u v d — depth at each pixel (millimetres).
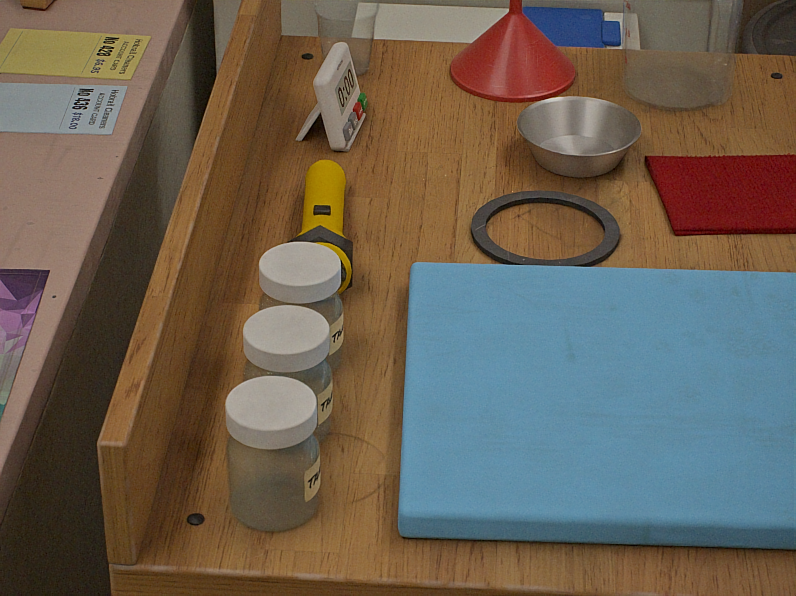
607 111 1699
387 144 1697
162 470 1302
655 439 1298
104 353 1713
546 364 1371
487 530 1236
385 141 1702
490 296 1445
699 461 1278
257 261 1530
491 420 1314
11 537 1404
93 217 1662
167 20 2002
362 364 1411
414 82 1801
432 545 1241
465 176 1650
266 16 1755
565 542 1241
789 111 1761
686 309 1434
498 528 1235
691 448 1290
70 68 1901
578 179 1649
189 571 1219
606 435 1301
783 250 1555
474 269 1477
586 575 1218
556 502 1240
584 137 1707
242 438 1212
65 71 1896
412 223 1583
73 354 1585
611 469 1270
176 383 1343
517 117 1744
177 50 2023
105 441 1167
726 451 1288
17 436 1407
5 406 1428
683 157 1675
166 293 1306
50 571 1537
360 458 1316
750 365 1373
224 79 1580
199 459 1313
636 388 1348
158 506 1270
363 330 1449
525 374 1360
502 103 1767
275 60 1836
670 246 1557
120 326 1781
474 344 1391
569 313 1427
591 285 1460
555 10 2017
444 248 1550
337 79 1669
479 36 1811
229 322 1456
